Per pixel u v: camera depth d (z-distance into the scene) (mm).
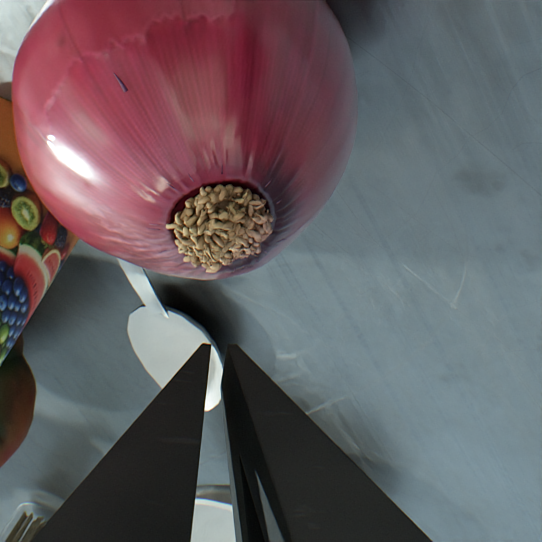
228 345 166
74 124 202
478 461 339
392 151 270
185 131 195
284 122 202
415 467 357
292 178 202
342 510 127
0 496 533
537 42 231
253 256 207
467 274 287
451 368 315
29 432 470
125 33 203
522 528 352
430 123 259
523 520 349
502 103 246
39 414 454
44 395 441
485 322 296
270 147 199
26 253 302
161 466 132
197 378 155
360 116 267
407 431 345
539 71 236
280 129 201
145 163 195
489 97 246
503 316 291
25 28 300
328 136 212
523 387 306
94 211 205
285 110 202
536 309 284
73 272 371
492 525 359
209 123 196
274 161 199
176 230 197
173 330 364
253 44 203
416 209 279
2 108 321
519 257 274
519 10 228
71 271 371
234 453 157
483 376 311
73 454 465
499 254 277
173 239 200
